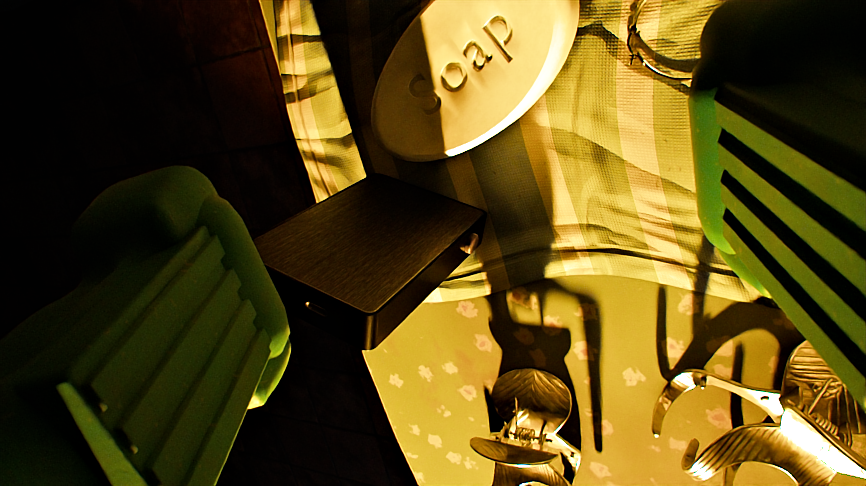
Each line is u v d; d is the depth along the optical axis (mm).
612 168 210
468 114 200
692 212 203
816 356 195
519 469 255
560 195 224
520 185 231
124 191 66
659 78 190
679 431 246
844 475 219
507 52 186
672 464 255
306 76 257
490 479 316
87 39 1625
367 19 231
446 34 192
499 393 269
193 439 55
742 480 242
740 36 55
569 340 253
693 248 208
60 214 2113
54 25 1668
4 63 1870
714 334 220
